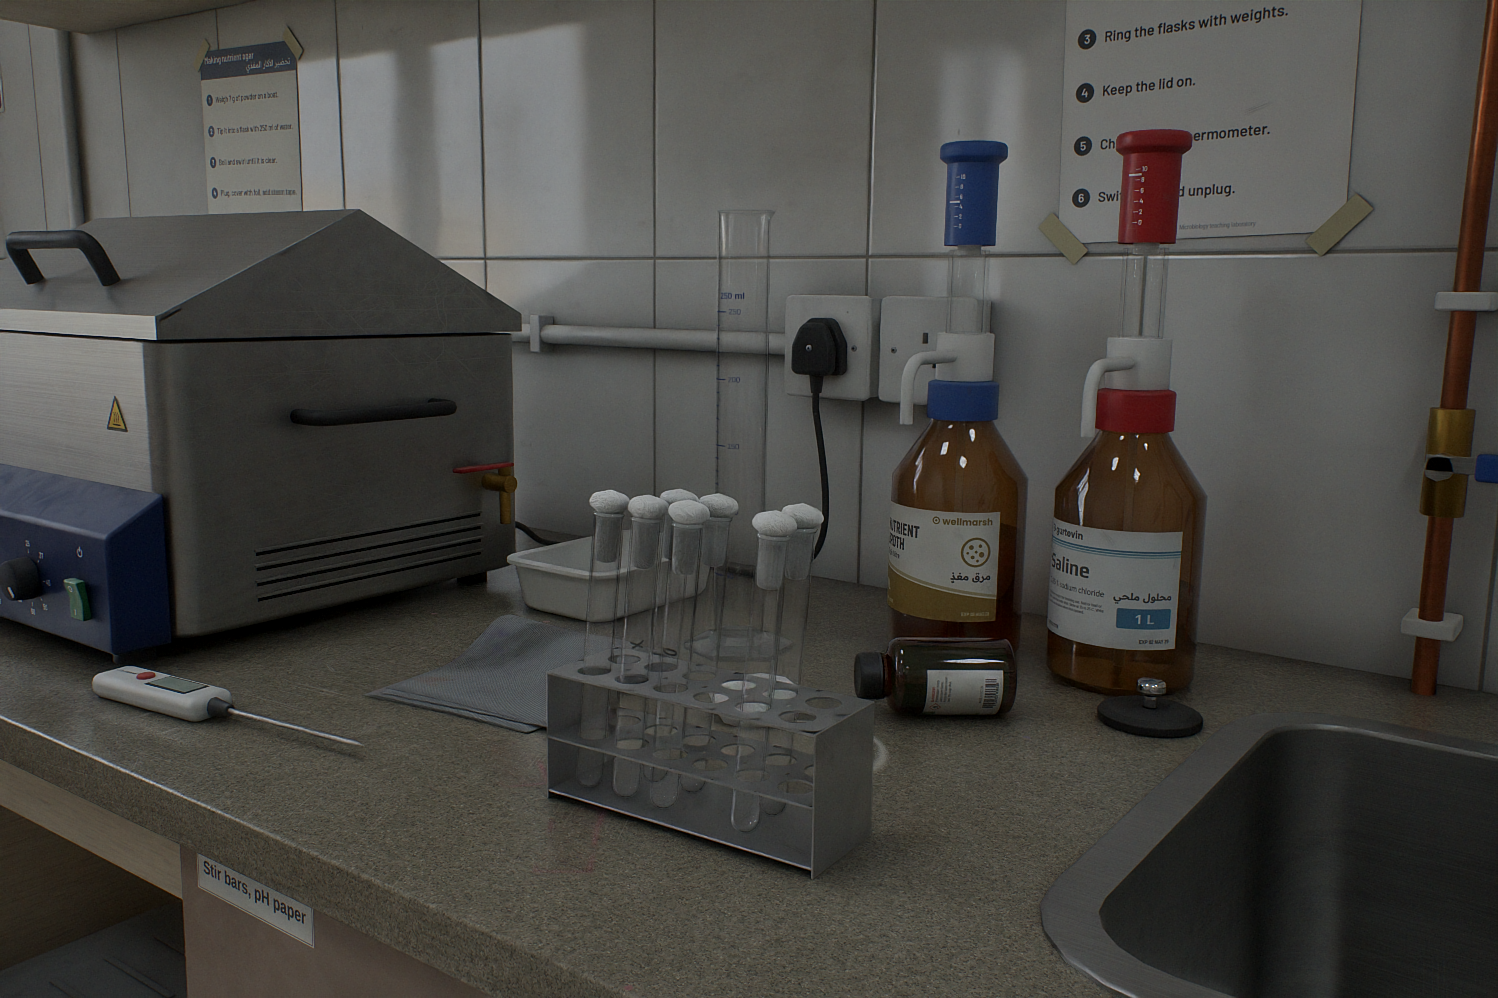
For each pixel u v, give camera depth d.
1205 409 0.963
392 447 1.031
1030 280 1.034
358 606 1.065
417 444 1.052
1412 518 0.889
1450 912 0.767
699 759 0.634
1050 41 1.000
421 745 0.745
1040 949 0.523
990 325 1.060
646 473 1.311
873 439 1.142
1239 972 0.764
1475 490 0.864
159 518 0.883
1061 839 0.628
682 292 1.252
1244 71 0.917
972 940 0.530
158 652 0.928
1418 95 0.856
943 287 1.081
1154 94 0.956
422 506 1.063
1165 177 0.819
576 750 0.685
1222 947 0.728
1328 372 0.909
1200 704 0.838
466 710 0.800
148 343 0.873
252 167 1.651
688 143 1.225
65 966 1.370
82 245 0.954
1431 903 0.773
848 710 0.604
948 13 1.048
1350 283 0.894
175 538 0.896
